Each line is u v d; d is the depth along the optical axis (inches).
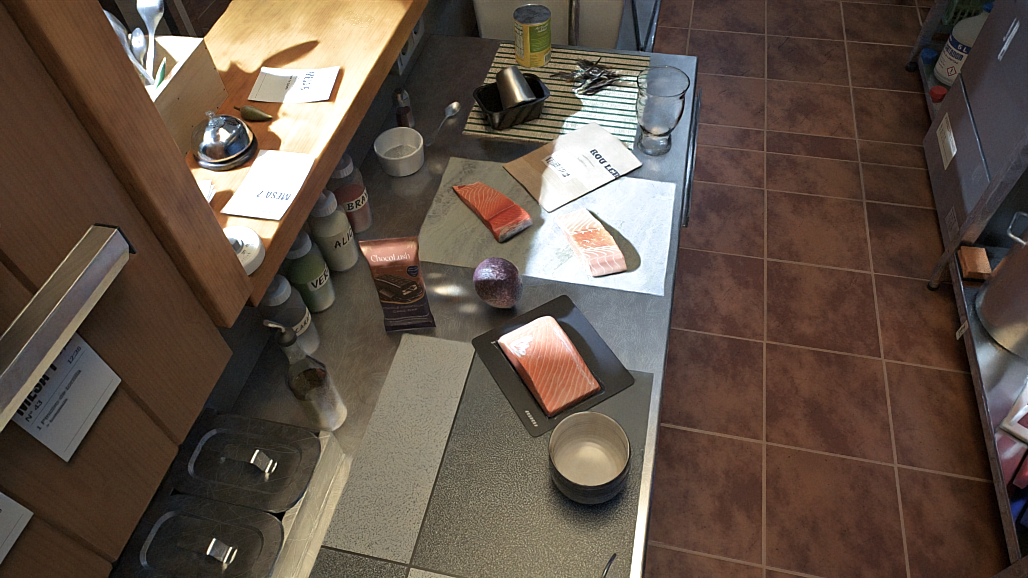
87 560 24.43
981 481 70.58
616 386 38.57
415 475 35.93
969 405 75.83
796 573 65.84
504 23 64.46
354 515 34.75
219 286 28.78
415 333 41.67
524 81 51.53
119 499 25.58
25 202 19.95
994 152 77.41
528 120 53.21
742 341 82.24
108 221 23.12
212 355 30.01
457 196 48.76
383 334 41.72
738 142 104.30
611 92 55.18
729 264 89.64
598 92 55.25
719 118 107.95
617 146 50.70
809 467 72.24
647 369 39.40
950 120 90.49
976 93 84.06
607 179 48.91
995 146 77.38
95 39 20.81
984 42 83.92
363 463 36.47
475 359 40.19
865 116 106.75
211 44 44.35
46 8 19.05
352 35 44.29
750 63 116.54
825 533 67.99
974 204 80.36
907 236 91.31
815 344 81.54
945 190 88.86
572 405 37.90
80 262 21.42
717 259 90.25
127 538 26.32
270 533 31.50
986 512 68.57
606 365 39.45
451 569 32.91
